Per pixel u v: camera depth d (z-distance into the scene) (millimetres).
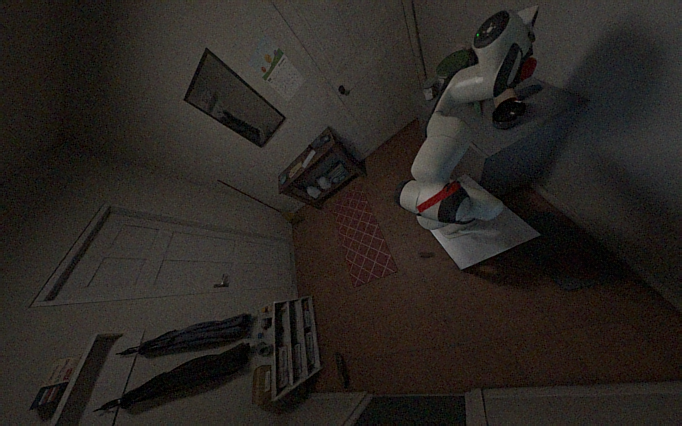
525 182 1208
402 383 1334
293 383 1559
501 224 808
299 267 2559
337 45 1302
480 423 830
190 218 1809
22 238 1006
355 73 1495
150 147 1565
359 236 2041
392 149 2156
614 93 566
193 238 1830
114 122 1339
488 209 570
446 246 924
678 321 757
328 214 2529
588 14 515
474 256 835
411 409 1128
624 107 564
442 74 917
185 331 1274
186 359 1281
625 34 474
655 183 602
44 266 1018
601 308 894
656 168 577
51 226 1107
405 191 486
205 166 1879
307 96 1557
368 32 1284
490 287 1194
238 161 1937
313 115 1720
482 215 590
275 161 2072
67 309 1007
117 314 1140
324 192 2450
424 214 456
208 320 1499
